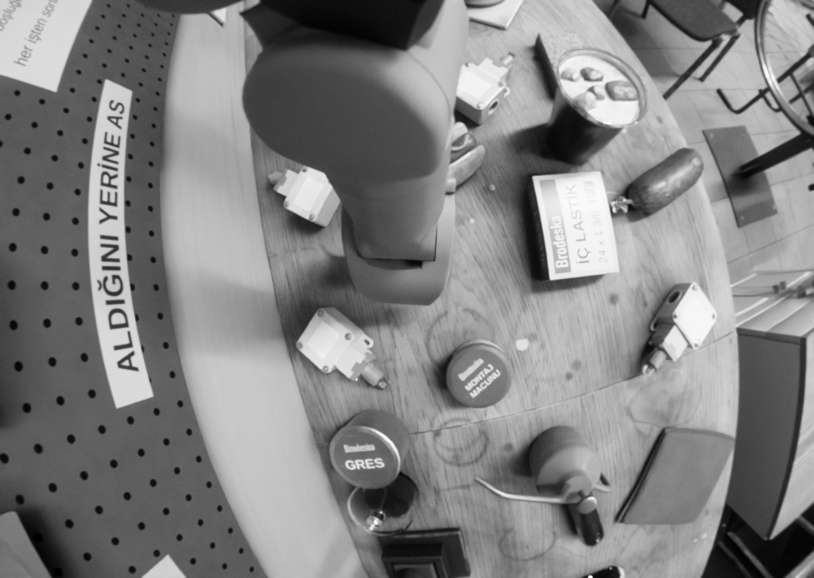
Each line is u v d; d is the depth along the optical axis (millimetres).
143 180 217
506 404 338
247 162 432
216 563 170
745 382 424
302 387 416
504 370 298
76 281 146
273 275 429
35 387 100
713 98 766
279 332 417
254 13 52
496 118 338
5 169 88
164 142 270
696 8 417
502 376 298
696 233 259
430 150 79
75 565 72
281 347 412
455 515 352
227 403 288
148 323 203
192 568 148
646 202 256
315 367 410
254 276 395
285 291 423
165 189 268
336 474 403
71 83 130
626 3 866
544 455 278
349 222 218
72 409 121
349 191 128
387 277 248
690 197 260
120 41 174
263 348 374
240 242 381
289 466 344
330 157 91
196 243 303
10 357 88
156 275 220
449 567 332
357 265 242
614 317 300
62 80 121
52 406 108
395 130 72
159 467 169
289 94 64
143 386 182
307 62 54
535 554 315
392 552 343
